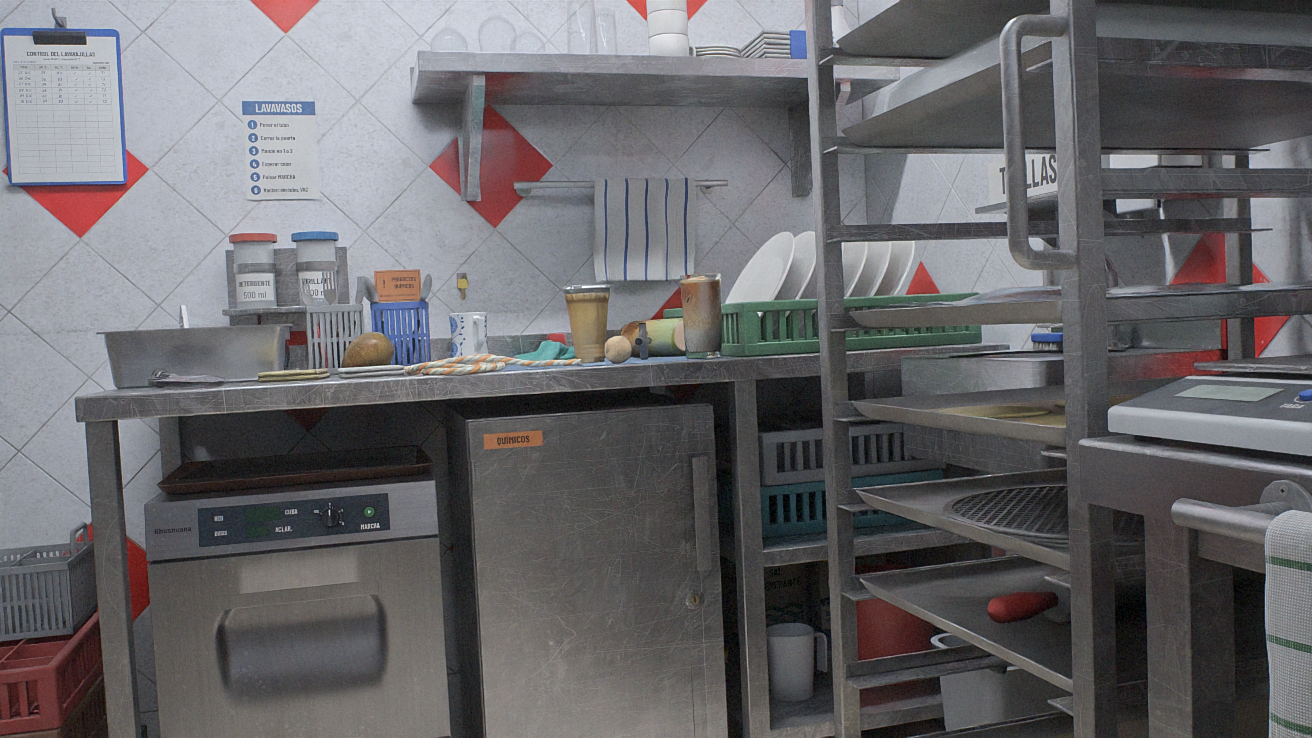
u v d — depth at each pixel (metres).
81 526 1.931
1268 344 1.461
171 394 1.593
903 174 2.421
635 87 2.247
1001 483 1.275
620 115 2.431
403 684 1.749
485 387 1.722
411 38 2.299
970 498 1.170
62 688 1.652
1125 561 0.842
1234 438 0.611
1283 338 1.435
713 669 1.883
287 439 2.249
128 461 2.164
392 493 1.748
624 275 2.364
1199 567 0.680
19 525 2.111
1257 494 0.582
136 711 1.613
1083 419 0.800
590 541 1.817
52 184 2.102
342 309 2.032
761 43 2.270
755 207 2.526
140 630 2.177
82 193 2.129
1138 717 1.332
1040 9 1.045
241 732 1.681
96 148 2.121
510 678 1.784
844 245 2.239
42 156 2.095
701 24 2.479
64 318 2.125
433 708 1.763
